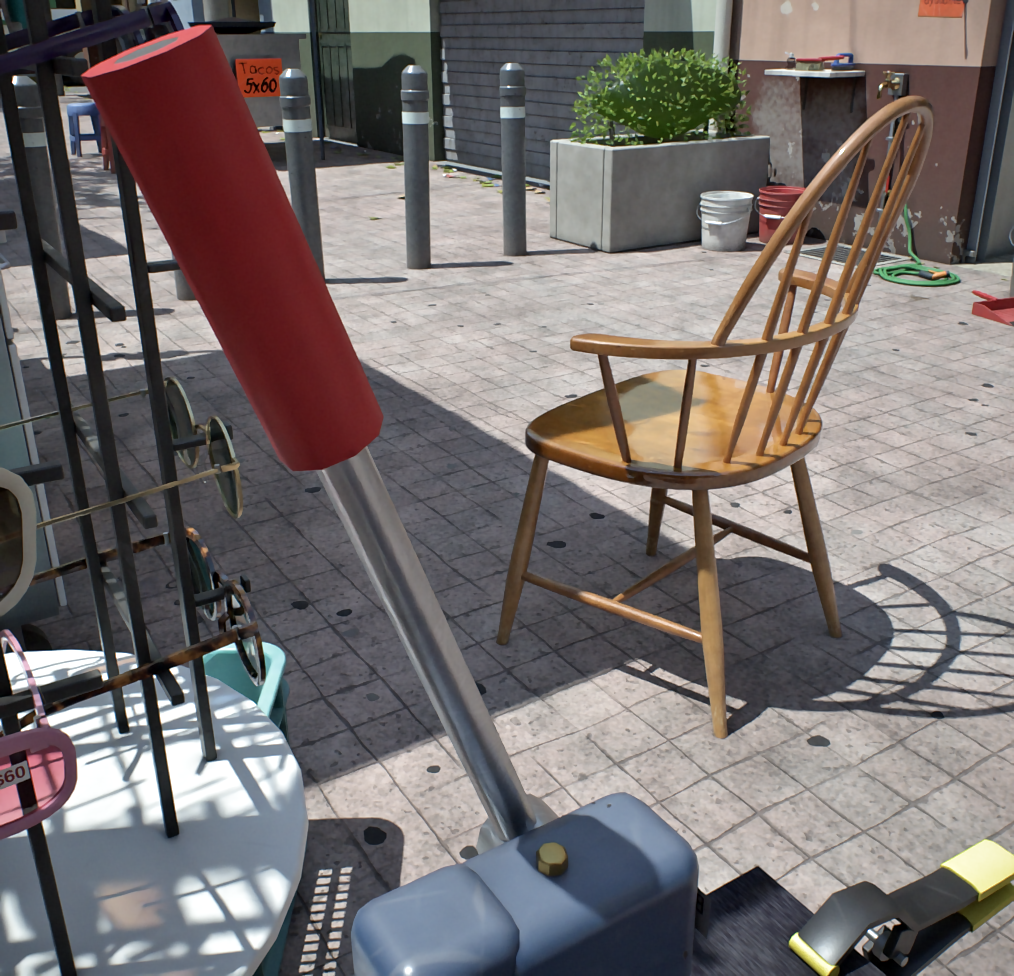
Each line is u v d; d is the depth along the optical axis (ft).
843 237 18.202
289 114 14.586
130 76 0.534
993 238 16.968
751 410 6.151
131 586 1.536
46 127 1.284
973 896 1.366
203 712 1.855
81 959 1.493
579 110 18.072
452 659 0.800
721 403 6.269
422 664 0.794
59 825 1.745
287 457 0.673
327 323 0.638
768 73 17.749
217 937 1.528
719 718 5.563
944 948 1.369
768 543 6.594
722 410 6.171
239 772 1.867
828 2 17.431
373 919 0.779
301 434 0.655
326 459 0.667
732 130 19.873
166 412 1.641
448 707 0.818
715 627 5.487
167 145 0.554
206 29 0.558
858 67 17.206
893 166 17.044
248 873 1.643
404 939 0.758
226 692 2.093
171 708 2.045
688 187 18.005
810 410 5.668
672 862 0.848
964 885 1.379
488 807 0.892
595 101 17.575
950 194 16.282
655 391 6.463
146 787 1.832
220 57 0.566
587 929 0.799
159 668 1.564
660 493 7.188
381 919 0.777
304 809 1.780
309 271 0.626
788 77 18.473
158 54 0.533
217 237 0.583
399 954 0.749
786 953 1.255
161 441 1.652
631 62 17.540
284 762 1.892
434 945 0.753
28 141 12.920
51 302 1.657
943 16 15.744
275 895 1.601
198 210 0.574
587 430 5.830
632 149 17.101
